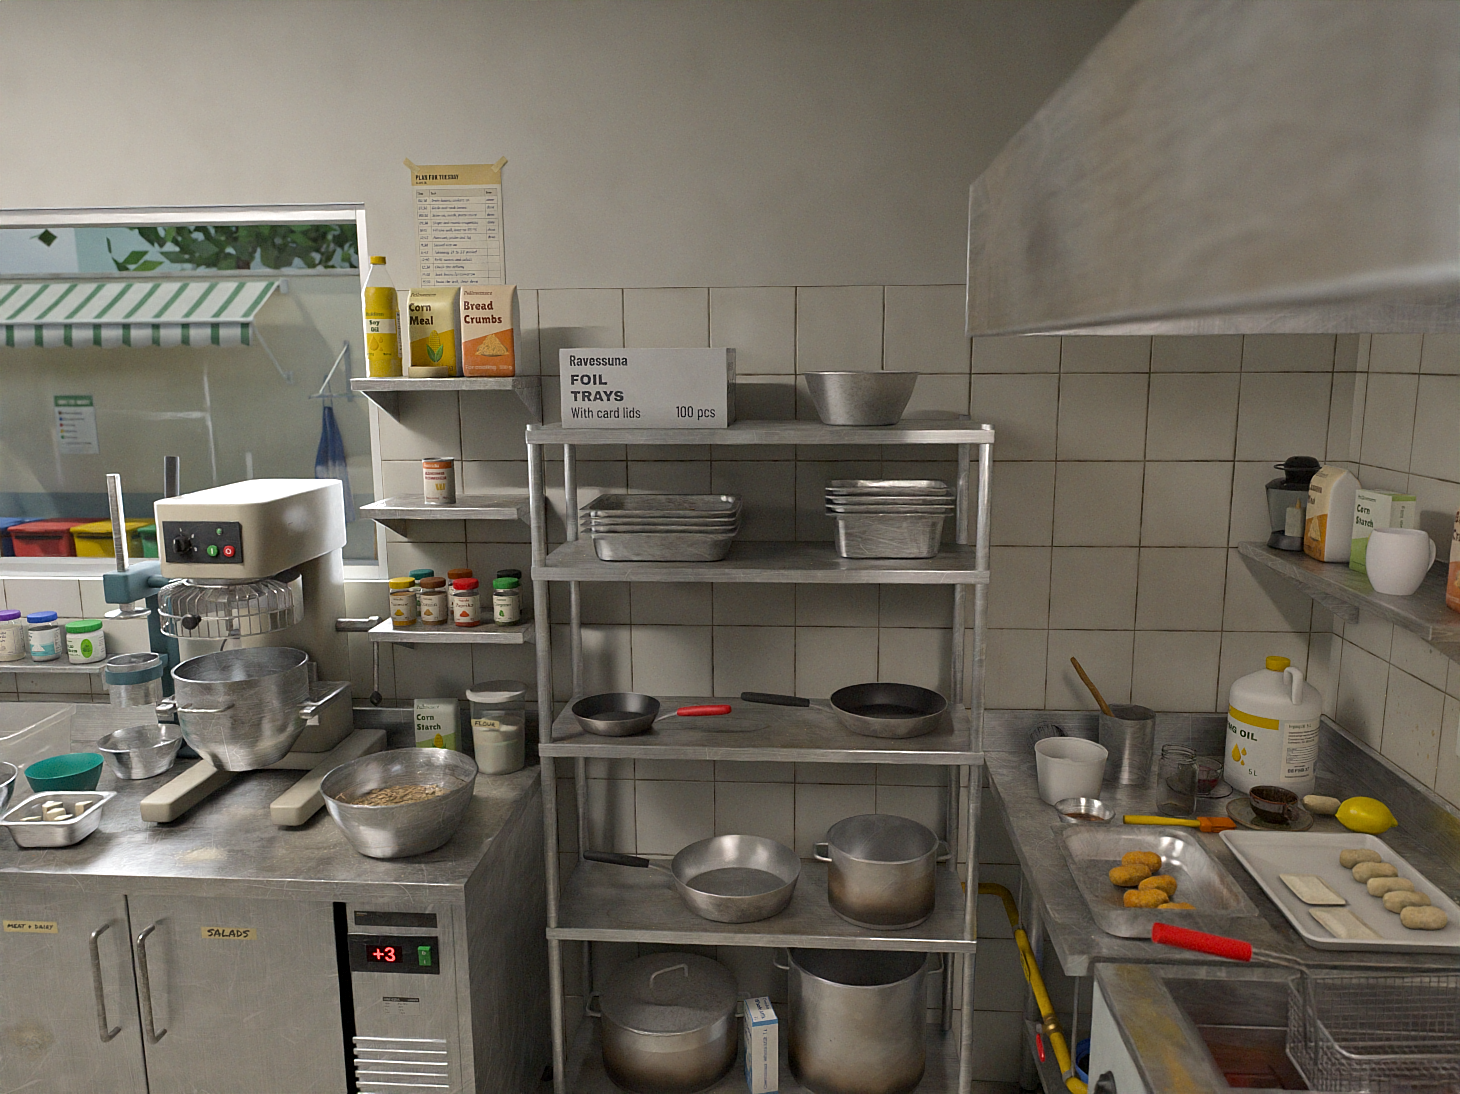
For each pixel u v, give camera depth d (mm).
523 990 2393
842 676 2571
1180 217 663
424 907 1993
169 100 2447
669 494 2418
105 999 2076
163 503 2126
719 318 2445
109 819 2256
